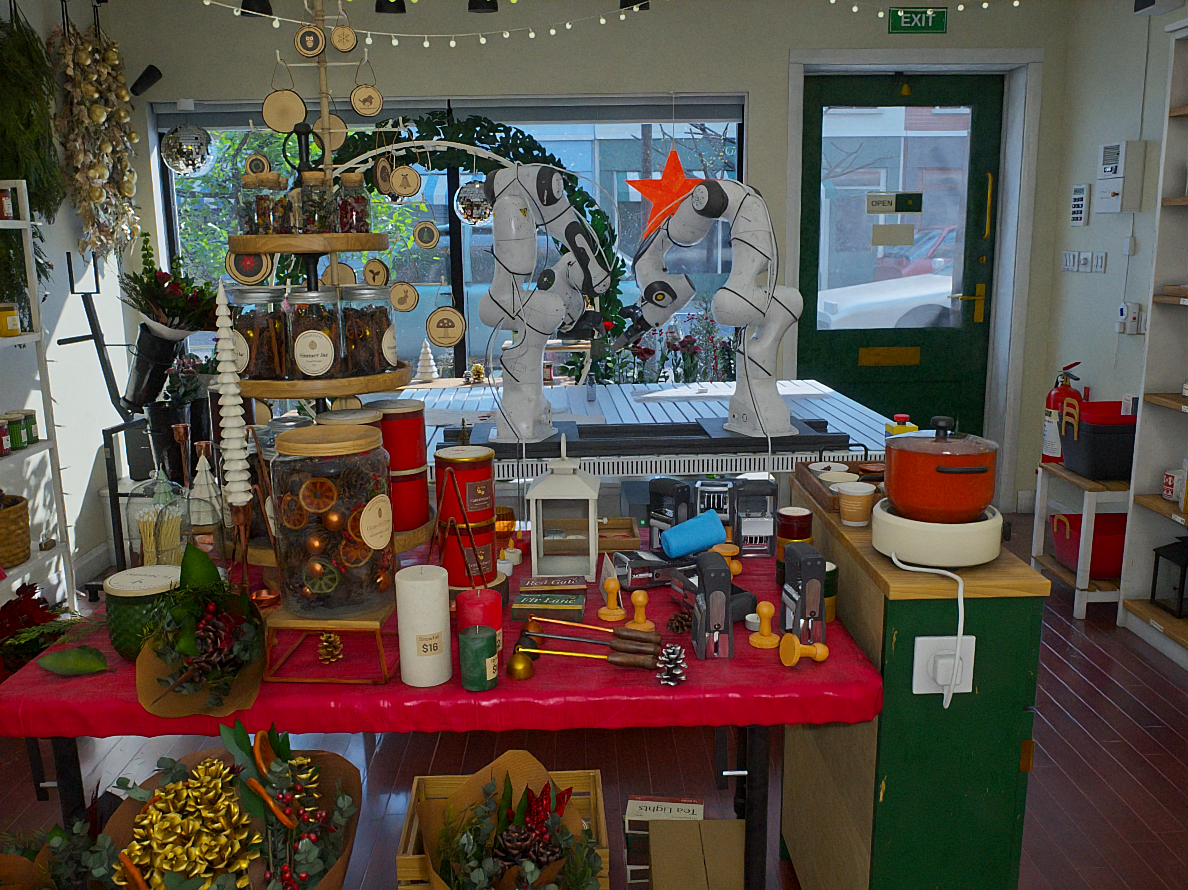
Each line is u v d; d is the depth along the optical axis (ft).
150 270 11.875
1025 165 14.558
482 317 8.821
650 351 13.083
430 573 4.382
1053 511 14.939
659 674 4.413
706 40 14.175
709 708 4.320
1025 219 14.707
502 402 8.417
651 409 10.942
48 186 11.419
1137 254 12.615
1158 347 10.427
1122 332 12.700
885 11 14.132
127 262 14.494
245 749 3.939
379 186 6.097
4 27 10.610
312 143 26.755
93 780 8.195
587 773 7.038
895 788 4.677
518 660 4.440
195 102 14.351
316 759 3.948
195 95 14.208
